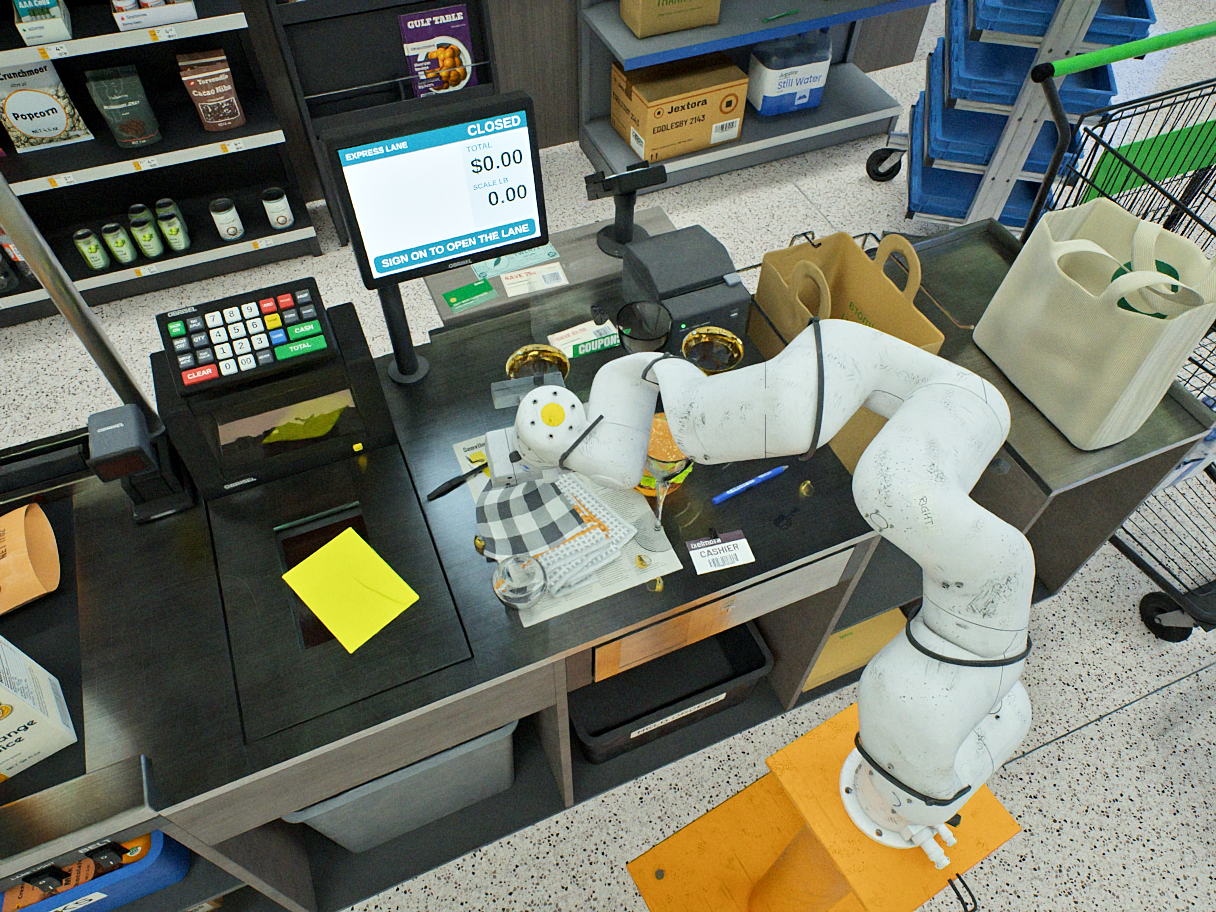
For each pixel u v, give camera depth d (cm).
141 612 114.0
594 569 117.4
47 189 238.2
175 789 100.2
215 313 112.5
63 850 96.4
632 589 116.9
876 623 191.4
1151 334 127.4
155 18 219.1
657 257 138.3
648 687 184.5
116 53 243.5
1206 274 135.3
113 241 259.1
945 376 71.1
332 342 114.7
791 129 318.5
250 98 262.6
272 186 291.3
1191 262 138.8
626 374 91.8
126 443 109.7
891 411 76.3
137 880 122.3
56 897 114.9
